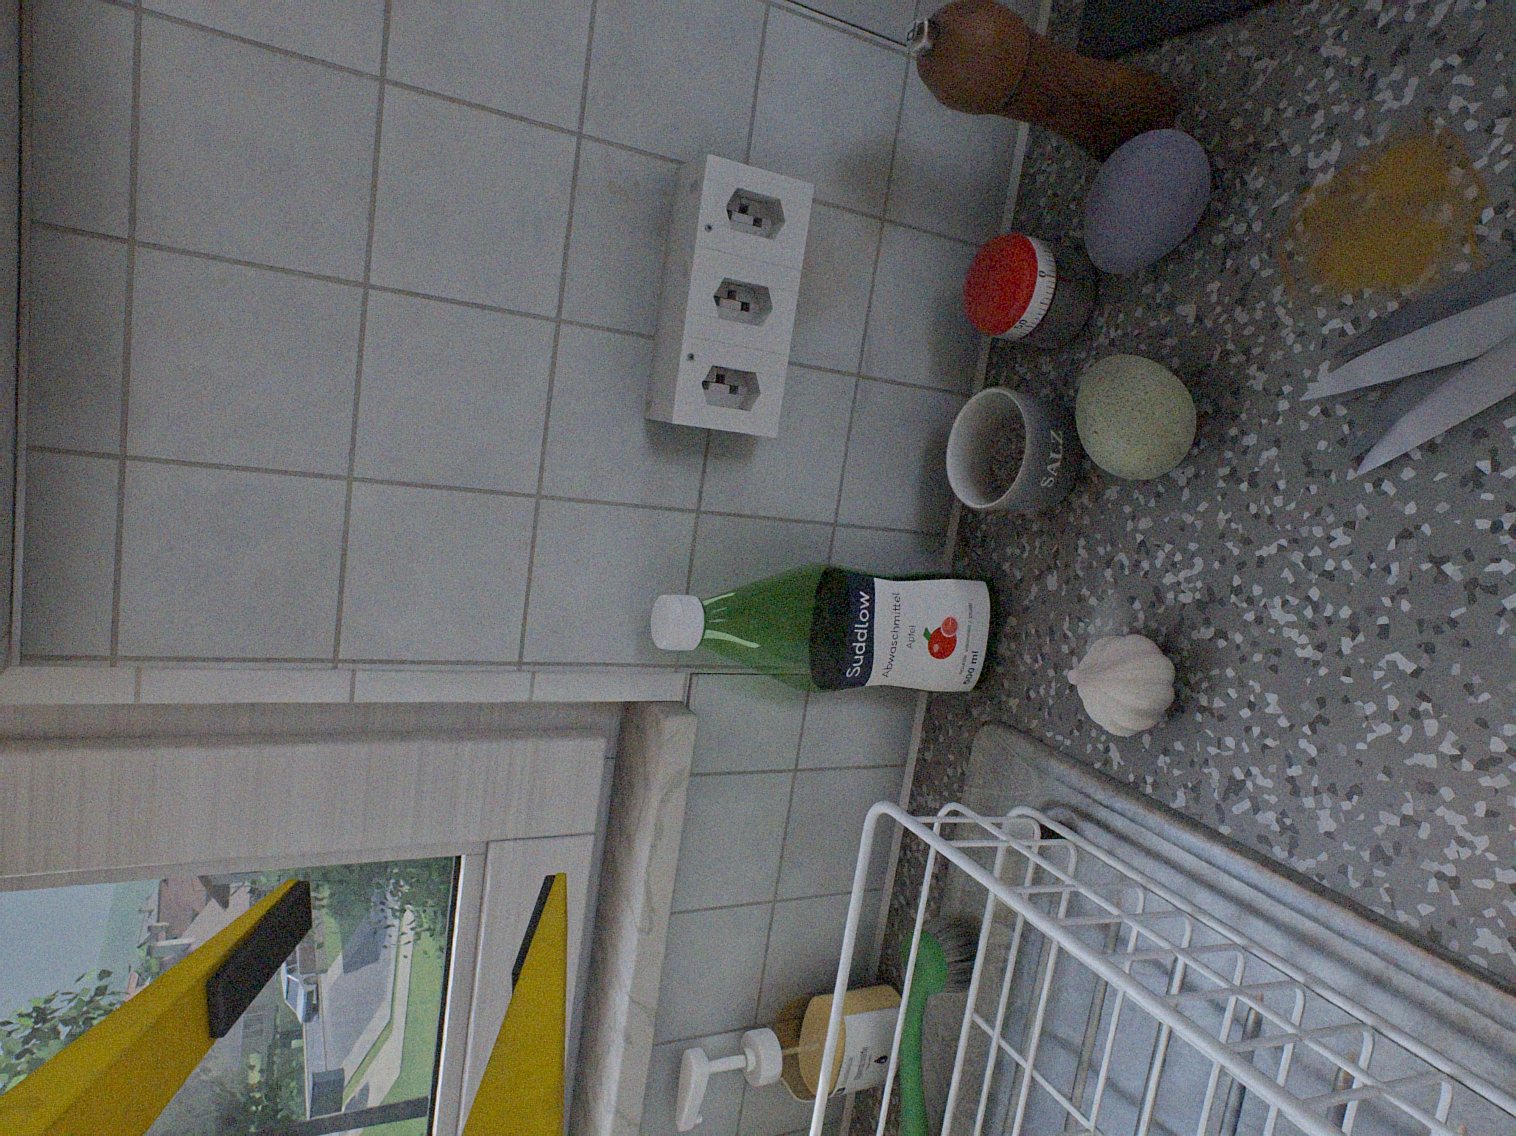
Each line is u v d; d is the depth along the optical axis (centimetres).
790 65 56.9
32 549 45.2
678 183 54.6
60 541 45.6
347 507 50.9
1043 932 57.1
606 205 53.8
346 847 58.2
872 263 62.1
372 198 48.5
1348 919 42.9
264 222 46.6
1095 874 56.7
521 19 49.9
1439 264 41.5
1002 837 52.7
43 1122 10.7
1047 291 56.7
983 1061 64.1
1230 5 50.8
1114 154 50.9
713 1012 68.7
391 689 54.4
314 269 48.0
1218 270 51.2
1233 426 49.9
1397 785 41.8
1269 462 48.0
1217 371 50.9
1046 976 56.2
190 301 45.9
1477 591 39.5
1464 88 41.1
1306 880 44.9
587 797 64.7
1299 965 44.9
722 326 53.5
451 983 64.4
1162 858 51.9
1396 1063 41.7
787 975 71.1
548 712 64.6
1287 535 46.9
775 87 56.8
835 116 58.8
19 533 44.8
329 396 49.5
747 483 61.3
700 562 61.0
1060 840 54.2
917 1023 63.9
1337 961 43.4
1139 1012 53.4
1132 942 51.0
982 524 66.8
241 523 48.8
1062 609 59.7
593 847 65.8
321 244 47.9
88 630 46.8
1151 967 52.9
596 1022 67.7
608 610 58.8
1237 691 48.8
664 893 62.2
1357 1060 43.1
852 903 56.3
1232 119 51.0
